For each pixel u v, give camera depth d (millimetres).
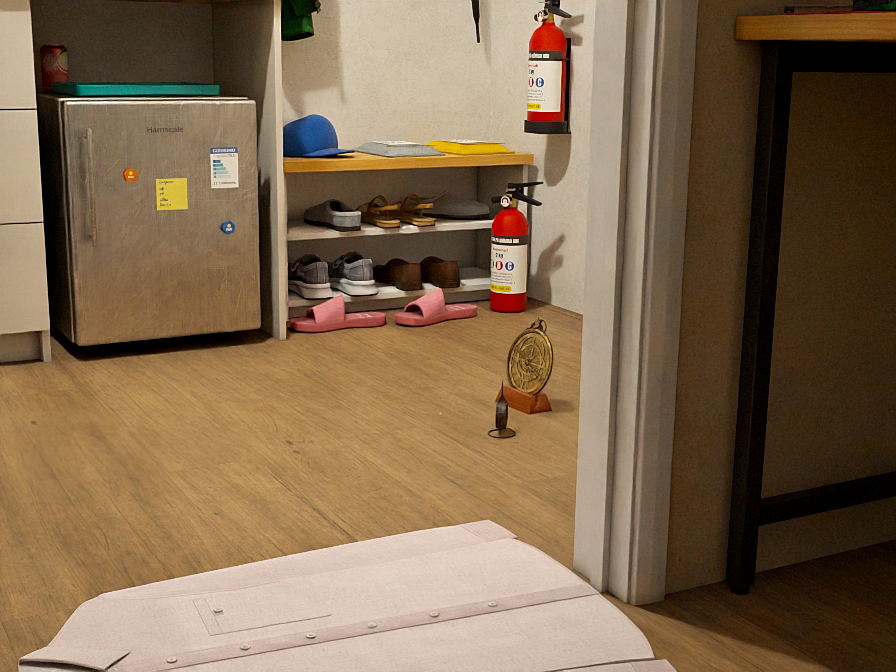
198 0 3271
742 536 1747
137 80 3453
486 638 1620
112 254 2994
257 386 2826
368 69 3773
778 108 1615
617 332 1688
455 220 3790
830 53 1641
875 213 1813
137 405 2664
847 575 1844
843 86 1732
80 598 1732
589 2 3467
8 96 2831
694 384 1715
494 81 3959
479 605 1717
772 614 1712
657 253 1623
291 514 2054
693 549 1779
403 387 2835
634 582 1727
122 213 2985
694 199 1648
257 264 3176
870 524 1949
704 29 1598
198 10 3493
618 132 1629
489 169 3946
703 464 1754
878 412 1904
